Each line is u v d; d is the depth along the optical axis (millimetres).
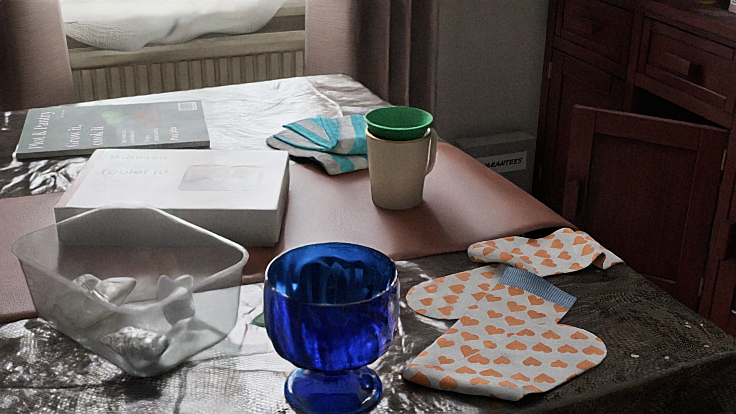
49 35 2083
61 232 1117
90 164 1228
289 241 1145
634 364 906
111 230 1116
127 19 2205
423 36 2383
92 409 838
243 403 848
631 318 988
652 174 2129
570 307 1006
